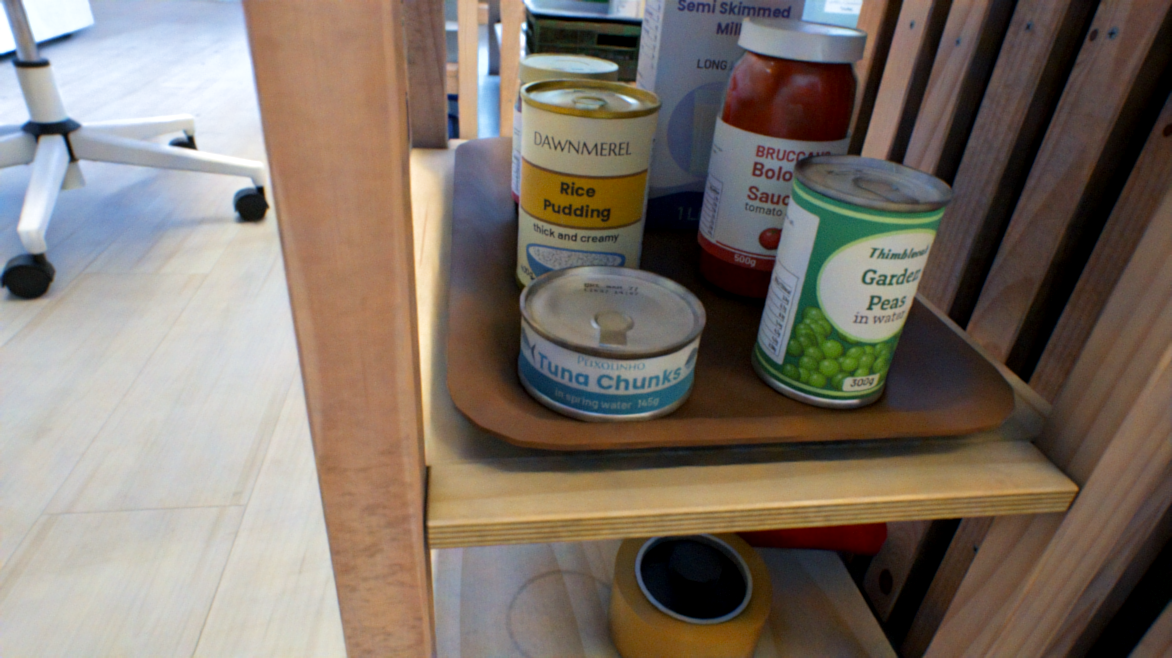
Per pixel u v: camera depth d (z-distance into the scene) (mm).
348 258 198
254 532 668
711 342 378
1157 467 298
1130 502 308
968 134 531
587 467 290
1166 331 265
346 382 219
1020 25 455
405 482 243
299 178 184
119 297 1023
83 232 1199
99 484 706
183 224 1257
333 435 228
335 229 193
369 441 232
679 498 278
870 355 319
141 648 559
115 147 1201
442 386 331
